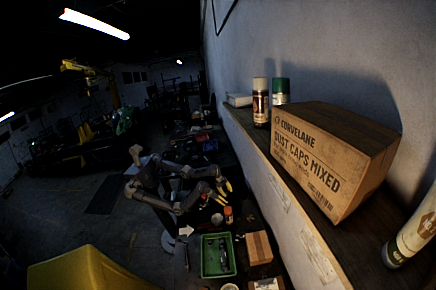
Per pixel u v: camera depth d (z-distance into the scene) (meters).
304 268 0.518
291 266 0.665
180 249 0.923
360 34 0.183
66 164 3.113
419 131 0.103
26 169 2.900
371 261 0.094
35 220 1.372
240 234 0.982
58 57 2.843
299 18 0.360
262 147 0.445
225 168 1.889
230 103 0.999
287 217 0.734
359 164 0.132
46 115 6.690
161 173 1.806
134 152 1.107
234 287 0.637
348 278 0.093
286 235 0.751
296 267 0.602
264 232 0.893
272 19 0.517
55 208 1.987
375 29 0.139
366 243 0.123
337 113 0.256
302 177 0.264
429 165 0.078
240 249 0.898
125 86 9.320
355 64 0.232
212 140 2.509
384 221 0.136
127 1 2.195
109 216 2.120
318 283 0.379
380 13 0.106
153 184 1.294
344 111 0.265
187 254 0.885
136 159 1.173
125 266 1.307
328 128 0.197
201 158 2.115
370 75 0.200
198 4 3.446
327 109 0.285
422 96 0.085
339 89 0.308
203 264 0.788
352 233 0.151
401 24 0.073
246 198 1.350
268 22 0.558
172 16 3.954
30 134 4.847
